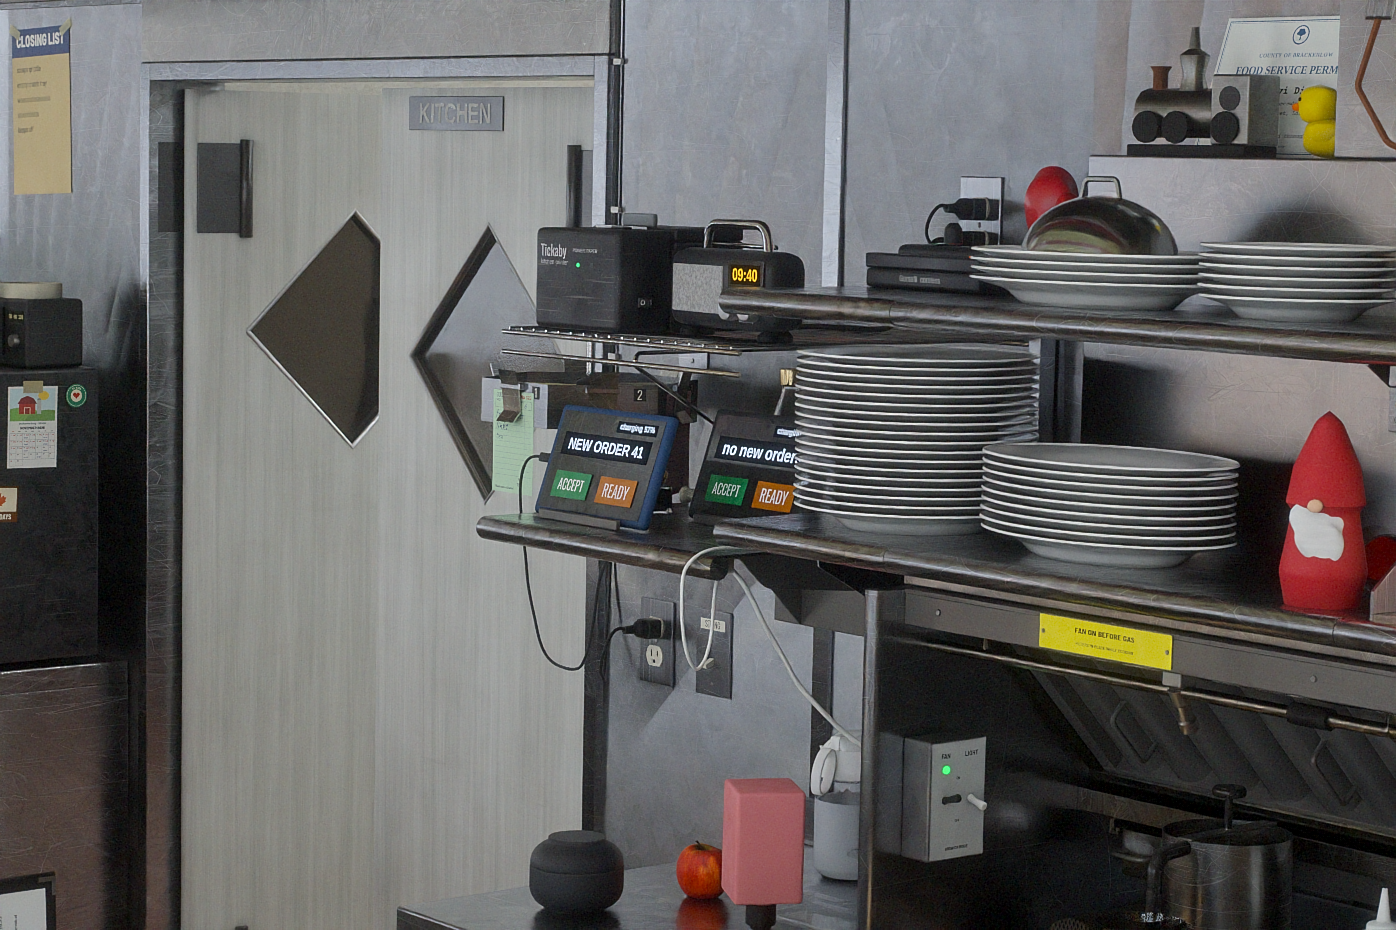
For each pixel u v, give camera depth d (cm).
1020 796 336.4
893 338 371.1
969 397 328.0
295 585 549.4
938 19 385.2
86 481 537.2
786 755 413.4
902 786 325.3
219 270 535.5
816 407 333.3
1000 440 341.1
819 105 402.5
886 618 321.7
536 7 445.8
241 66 506.3
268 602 546.7
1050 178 363.2
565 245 372.9
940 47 385.2
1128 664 299.8
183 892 543.9
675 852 432.1
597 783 443.8
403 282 483.9
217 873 545.8
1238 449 323.2
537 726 462.7
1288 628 283.0
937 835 323.4
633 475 368.8
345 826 559.5
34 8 559.7
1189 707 300.2
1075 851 342.5
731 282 358.4
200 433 536.3
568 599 455.5
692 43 421.3
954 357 347.3
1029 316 306.3
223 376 537.8
